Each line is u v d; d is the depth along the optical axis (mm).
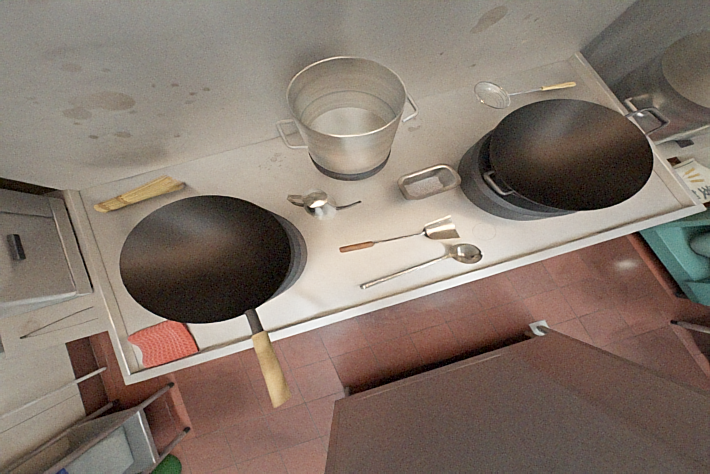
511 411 739
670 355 1196
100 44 276
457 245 505
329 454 776
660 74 571
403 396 954
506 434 669
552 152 507
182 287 436
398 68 456
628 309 1236
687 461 495
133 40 282
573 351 927
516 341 1214
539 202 441
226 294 441
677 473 481
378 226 531
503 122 439
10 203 493
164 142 472
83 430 985
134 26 268
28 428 917
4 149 380
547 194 483
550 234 525
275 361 326
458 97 584
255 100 431
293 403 1175
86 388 1129
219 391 1187
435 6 350
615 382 733
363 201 541
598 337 1214
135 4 249
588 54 721
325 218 506
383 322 1236
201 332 497
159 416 1171
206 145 521
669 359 1193
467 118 574
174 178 555
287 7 294
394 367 1199
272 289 398
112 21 258
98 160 469
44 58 274
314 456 1136
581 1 422
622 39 694
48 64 281
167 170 558
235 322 500
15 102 313
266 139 564
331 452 781
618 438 577
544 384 807
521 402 762
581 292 1252
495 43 465
